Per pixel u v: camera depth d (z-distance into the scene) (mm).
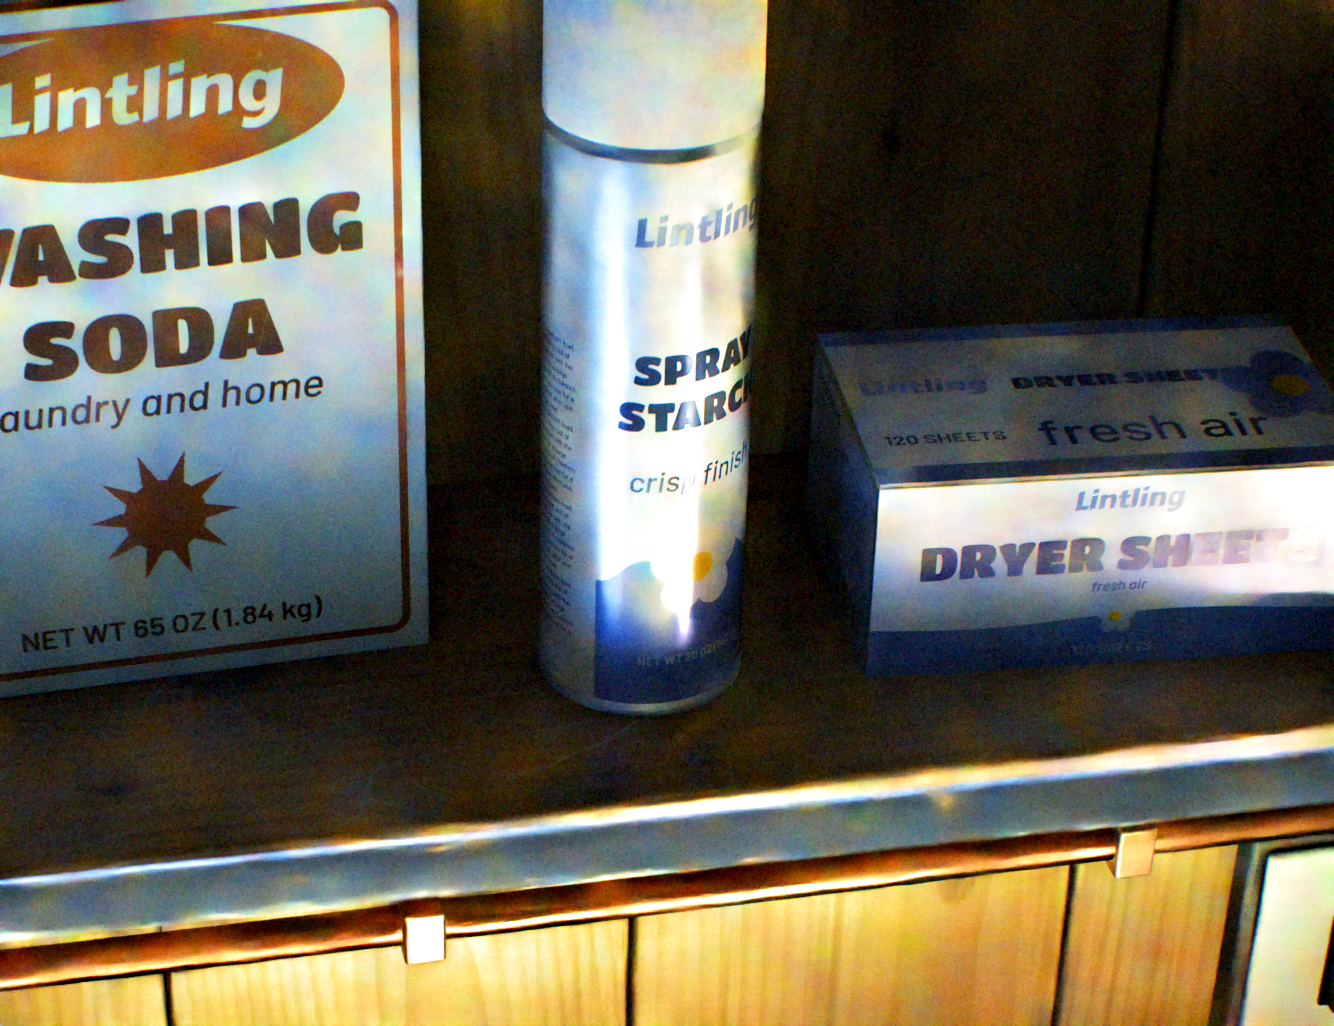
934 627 1040
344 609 1051
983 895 1313
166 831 984
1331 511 1031
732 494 999
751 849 336
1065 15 1086
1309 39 1108
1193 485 1019
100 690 1045
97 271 960
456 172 1080
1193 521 1027
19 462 992
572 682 1035
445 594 1091
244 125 943
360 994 1283
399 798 998
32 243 950
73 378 979
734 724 1029
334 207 966
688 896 1229
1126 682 1049
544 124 939
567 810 995
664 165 918
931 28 1080
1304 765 346
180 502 1014
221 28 923
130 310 970
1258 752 1032
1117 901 1329
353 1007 1286
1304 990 1353
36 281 958
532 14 1051
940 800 340
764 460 1162
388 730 1027
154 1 914
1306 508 1029
